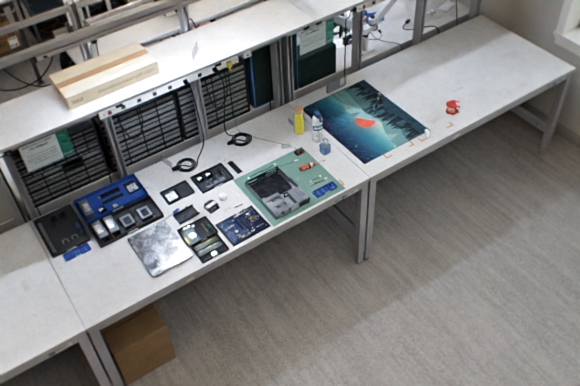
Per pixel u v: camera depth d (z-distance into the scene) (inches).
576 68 193.79
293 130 169.38
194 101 151.29
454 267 176.20
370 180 157.10
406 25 200.61
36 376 160.42
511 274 173.58
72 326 131.38
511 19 206.78
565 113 204.63
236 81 166.89
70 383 158.59
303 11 149.11
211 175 158.21
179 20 145.79
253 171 159.48
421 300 169.49
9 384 159.32
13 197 148.60
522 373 153.82
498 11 209.91
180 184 157.70
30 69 252.80
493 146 208.24
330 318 167.25
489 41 192.23
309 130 169.03
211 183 156.77
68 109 128.62
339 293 172.43
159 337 153.23
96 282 138.72
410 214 190.24
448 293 170.52
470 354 157.99
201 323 168.37
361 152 162.10
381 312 167.64
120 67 132.47
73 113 127.65
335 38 197.84
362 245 173.29
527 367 154.81
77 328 130.98
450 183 198.00
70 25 143.42
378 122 169.65
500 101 172.84
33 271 141.75
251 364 159.42
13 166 142.81
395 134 166.04
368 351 160.09
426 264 177.42
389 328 164.25
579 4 187.50
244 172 159.53
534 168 200.42
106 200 155.16
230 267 180.45
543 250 178.49
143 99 147.71
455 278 173.69
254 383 155.87
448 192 195.46
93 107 128.62
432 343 160.64
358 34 177.23
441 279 173.72
